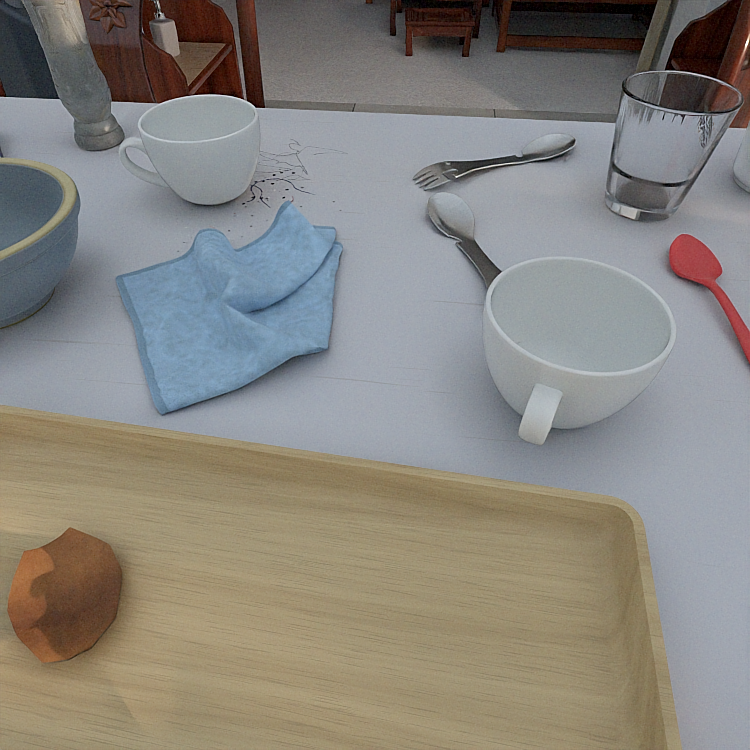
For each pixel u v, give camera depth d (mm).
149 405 336
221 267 379
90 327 384
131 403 337
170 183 464
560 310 346
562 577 261
